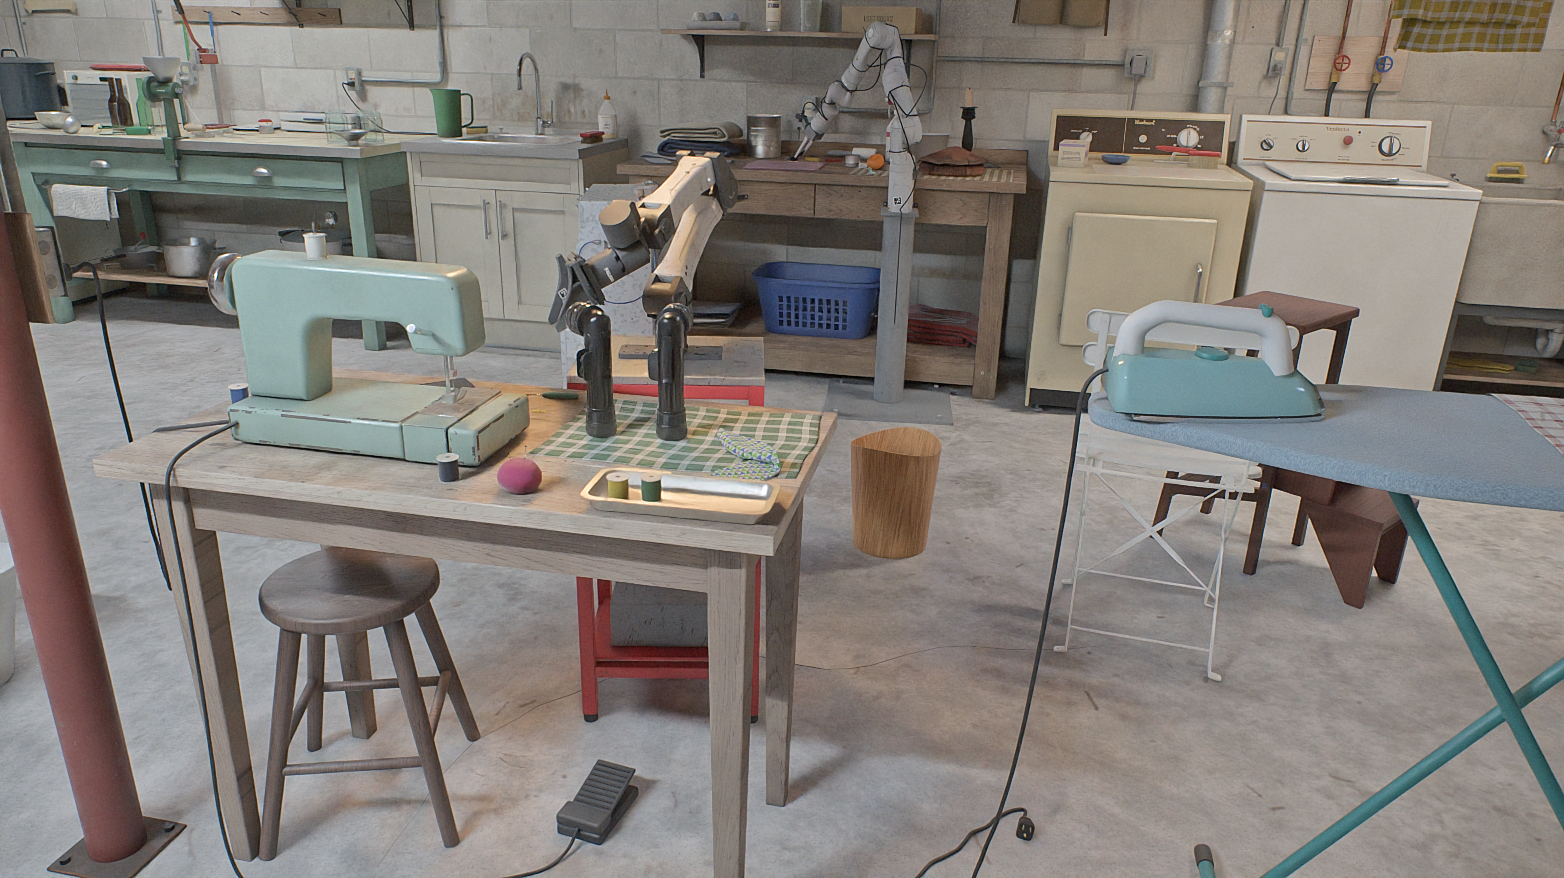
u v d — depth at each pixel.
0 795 1.979
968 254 4.799
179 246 5.000
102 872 1.794
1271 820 1.992
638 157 4.968
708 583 1.441
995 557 2.992
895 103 3.952
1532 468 1.257
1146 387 1.367
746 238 4.990
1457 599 1.413
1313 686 2.417
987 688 2.381
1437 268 3.712
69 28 5.359
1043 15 4.349
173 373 4.417
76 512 3.136
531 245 4.634
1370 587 2.873
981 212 4.082
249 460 1.545
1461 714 2.327
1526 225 3.739
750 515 1.355
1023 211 4.686
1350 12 4.133
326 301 1.531
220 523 1.598
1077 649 2.544
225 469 1.511
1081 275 3.916
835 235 4.898
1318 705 2.347
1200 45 4.320
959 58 4.499
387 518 1.531
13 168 1.528
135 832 1.832
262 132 4.964
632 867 1.843
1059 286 3.980
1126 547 2.559
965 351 4.402
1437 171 4.294
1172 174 3.844
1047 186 3.988
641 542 1.455
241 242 5.568
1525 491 1.207
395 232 5.360
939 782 2.073
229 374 4.421
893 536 2.939
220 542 2.974
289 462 1.541
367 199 4.595
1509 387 4.512
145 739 2.144
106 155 4.736
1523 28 2.695
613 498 1.417
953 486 3.468
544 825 1.936
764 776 2.079
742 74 4.740
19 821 1.916
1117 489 3.475
